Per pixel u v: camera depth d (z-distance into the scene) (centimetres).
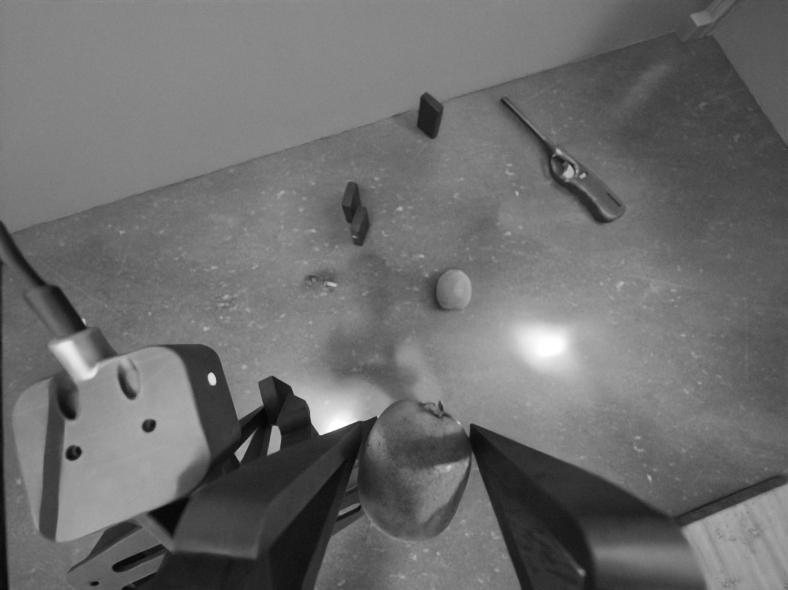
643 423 37.8
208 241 42.4
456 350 39.5
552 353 39.4
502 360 39.3
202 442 8.3
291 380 38.9
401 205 43.4
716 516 34.3
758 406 38.1
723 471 36.7
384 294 41.0
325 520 9.3
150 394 8.3
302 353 39.5
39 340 39.9
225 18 27.4
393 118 46.1
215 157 42.1
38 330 40.1
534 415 38.0
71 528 7.6
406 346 39.6
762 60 44.5
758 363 39.1
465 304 37.8
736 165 44.5
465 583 34.6
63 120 31.0
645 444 37.3
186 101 33.4
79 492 7.7
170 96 32.3
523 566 8.0
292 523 9.2
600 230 42.6
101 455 7.9
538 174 44.3
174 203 43.5
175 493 8.0
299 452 9.1
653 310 40.5
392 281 41.3
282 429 17.1
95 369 8.2
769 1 42.1
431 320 40.3
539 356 39.4
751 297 40.8
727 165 44.5
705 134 45.4
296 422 17.3
